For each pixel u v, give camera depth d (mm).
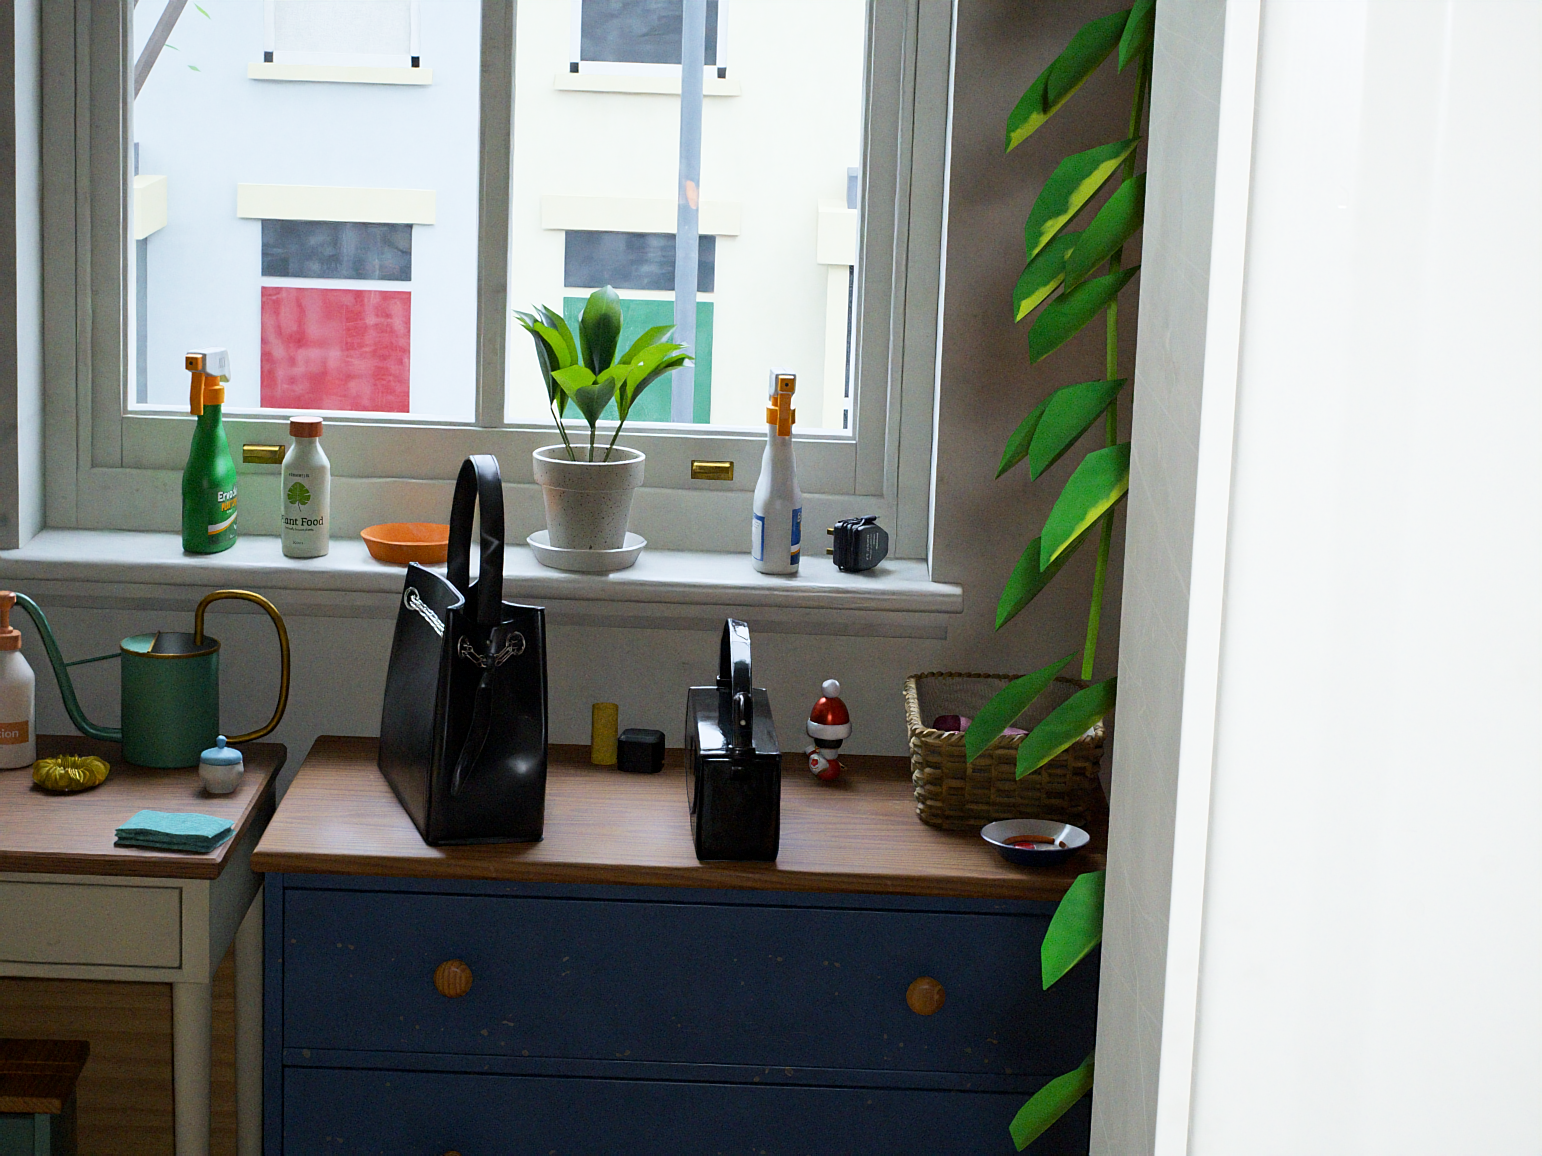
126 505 3793
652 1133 3316
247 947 3675
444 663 3278
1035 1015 3288
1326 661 516
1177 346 554
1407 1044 522
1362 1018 522
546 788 3504
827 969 3280
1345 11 496
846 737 3560
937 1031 3292
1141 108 882
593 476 3631
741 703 3237
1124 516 3654
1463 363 500
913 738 3404
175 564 3636
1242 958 527
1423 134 494
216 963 3328
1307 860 522
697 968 3281
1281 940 525
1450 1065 523
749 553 3789
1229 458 520
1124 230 719
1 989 3736
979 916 3268
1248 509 513
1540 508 504
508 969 3283
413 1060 3304
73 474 3786
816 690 3697
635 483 3664
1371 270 502
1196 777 531
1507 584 507
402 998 3290
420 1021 3294
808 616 3662
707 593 3635
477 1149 3321
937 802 3397
